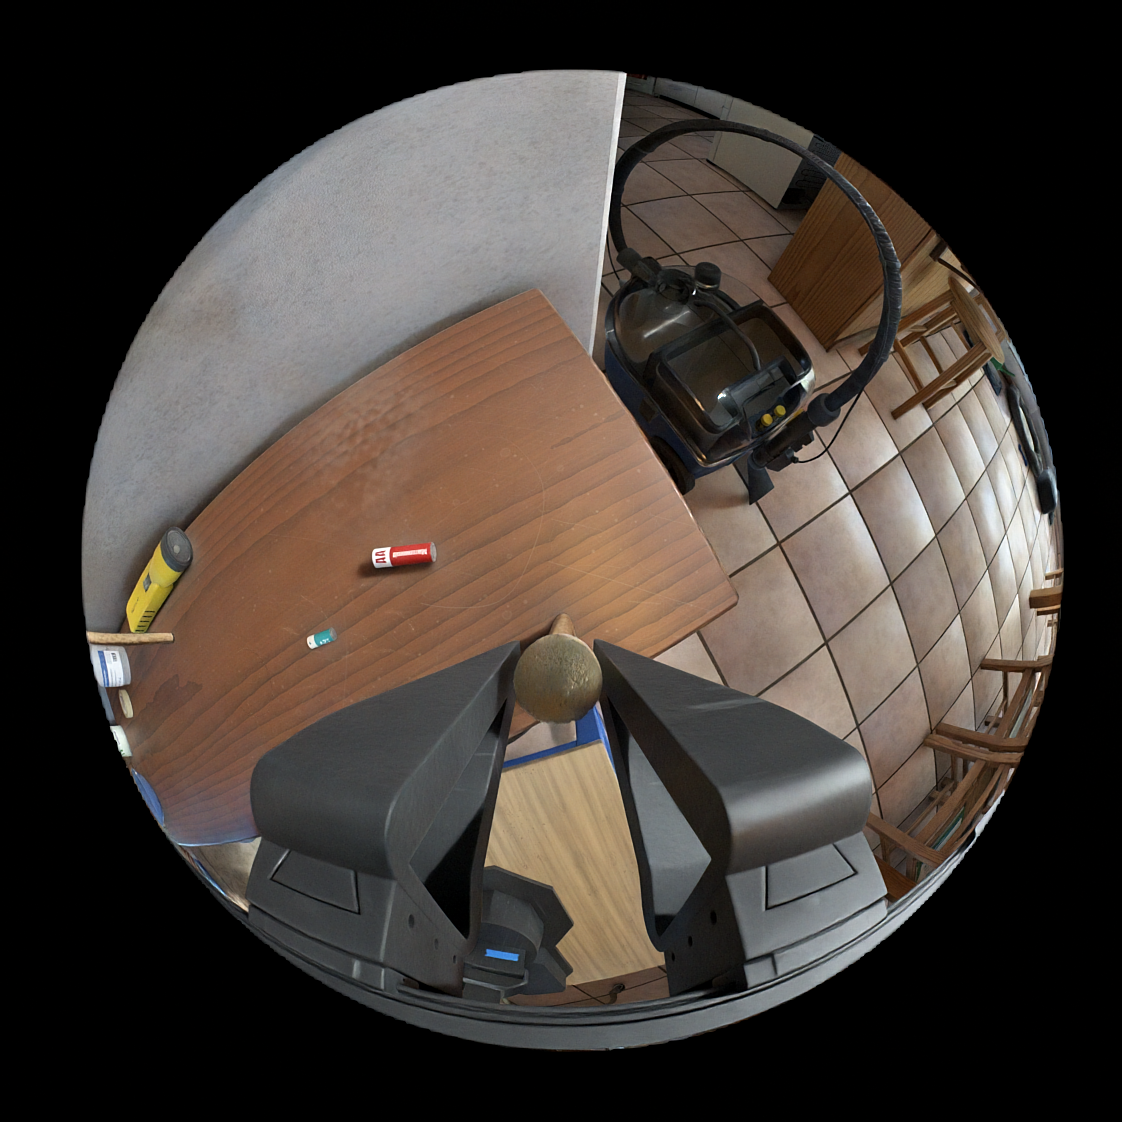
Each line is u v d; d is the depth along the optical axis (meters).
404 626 0.315
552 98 0.129
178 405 0.202
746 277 1.221
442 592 0.318
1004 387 1.269
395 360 0.334
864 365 0.516
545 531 0.323
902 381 1.207
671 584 0.321
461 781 0.075
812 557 1.138
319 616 0.314
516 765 0.488
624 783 0.079
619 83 0.112
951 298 0.612
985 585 1.147
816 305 1.095
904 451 1.180
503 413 0.330
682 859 0.061
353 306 0.261
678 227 1.238
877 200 0.485
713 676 1.105
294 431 0.327
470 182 0.200
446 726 0.055
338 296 0.241
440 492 0.324
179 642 0.306
